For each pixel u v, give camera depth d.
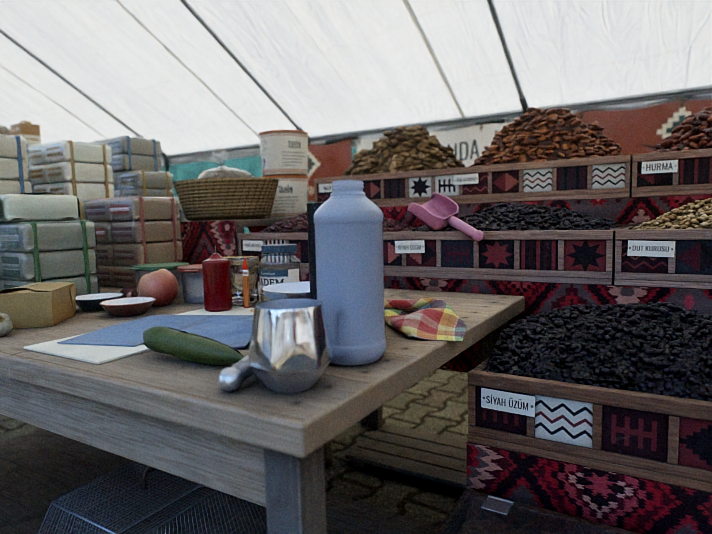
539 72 3.529
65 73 4.922
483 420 0.796
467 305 1.030
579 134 1.518
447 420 2.356
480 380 0.787
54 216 1.199
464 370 1.225
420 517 1.602
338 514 1.310
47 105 5.520
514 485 0.775
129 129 5.548
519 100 3.753
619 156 1.367
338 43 3.620
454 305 1.034
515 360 0.806
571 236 1.074
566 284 1.088
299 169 2.075
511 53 3.443
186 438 0.604
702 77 3.247
